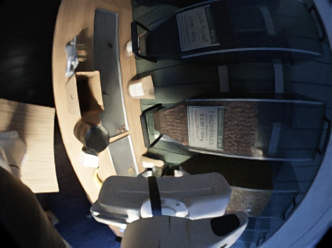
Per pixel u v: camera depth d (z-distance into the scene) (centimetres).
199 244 5.6
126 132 73.2
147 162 78.3
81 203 108.5
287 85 32.8
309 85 25.4
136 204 12.4
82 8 39.0
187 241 6.0
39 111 36.9
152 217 8.4
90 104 44.9
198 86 56.6
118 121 67.9
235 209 29.9
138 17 65.8
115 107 65.9
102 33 53.3
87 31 45.9
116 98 66.2
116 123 66.7
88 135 52.4
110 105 63.1
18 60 48.1
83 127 39.4
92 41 49.2
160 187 16.0
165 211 12.4
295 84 30.2
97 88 38.4
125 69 70.2
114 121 65.6
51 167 40.2
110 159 63.2
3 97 38.2
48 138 40.8
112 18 56.2
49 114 41.7
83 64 48.1
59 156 96.5
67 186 98.3
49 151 40.6
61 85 40.2
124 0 60.0
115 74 64.3
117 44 62.5
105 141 44.0
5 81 38.1
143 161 80.2
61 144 100.1
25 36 46.5
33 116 34.1
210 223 8.0
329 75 15.5
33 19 46.2
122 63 67.9
